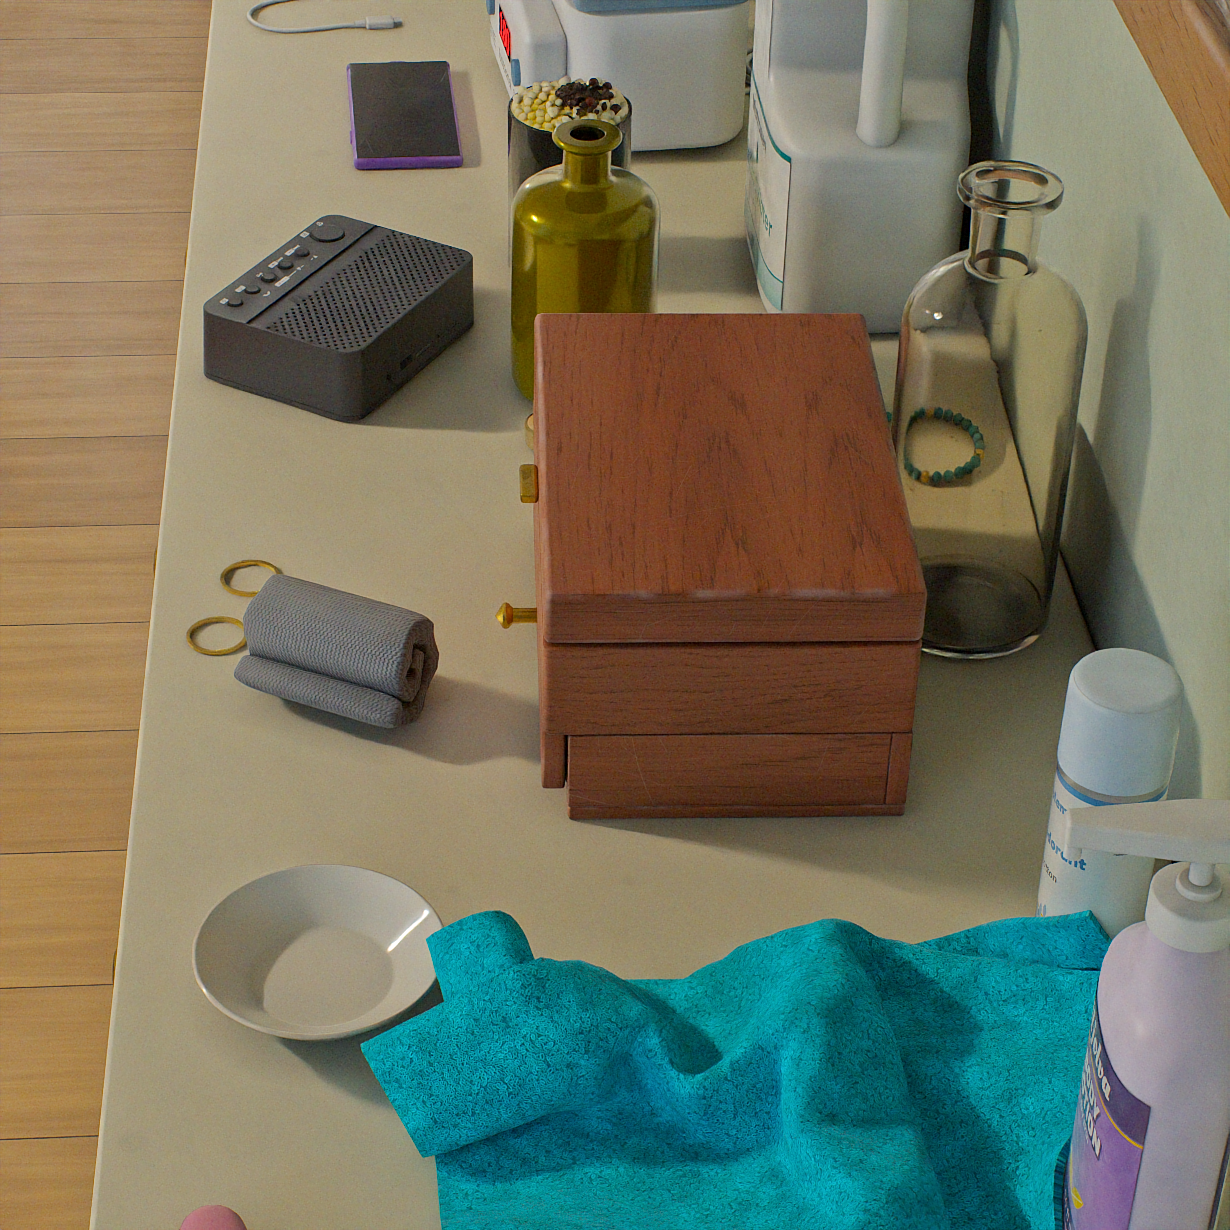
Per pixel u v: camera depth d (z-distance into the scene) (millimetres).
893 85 1585
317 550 1482
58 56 3984
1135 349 1344
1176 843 958
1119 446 1379
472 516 1511
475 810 1311
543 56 1822
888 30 1565
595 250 1532
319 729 1358
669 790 1298
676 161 1860
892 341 1674
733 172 1849
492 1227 1065
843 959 1168
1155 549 1318
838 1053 1128
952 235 1647
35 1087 2345
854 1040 1137
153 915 1247
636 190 1552
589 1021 1129
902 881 1277
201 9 4126
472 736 1356
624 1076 1143
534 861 1282
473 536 1496
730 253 1758
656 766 1289
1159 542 1311
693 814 1307
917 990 1196
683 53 1816
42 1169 2271
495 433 1580
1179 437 1272
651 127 1843
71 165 3711
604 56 1809
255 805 1310
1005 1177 1123
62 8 4118
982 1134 1134
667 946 1238
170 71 3952
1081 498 1459
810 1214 1085
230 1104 1154
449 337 1650
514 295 1579
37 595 2917
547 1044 1125
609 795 1298
